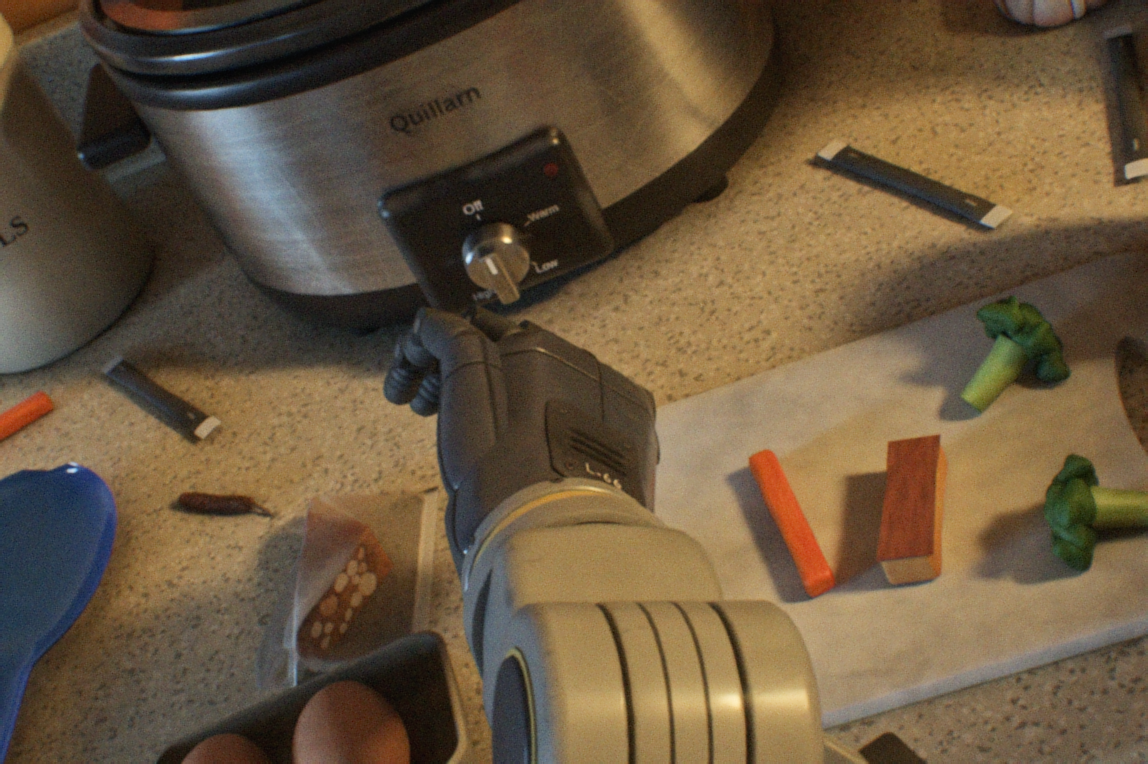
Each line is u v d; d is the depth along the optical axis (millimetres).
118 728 795
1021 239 799
